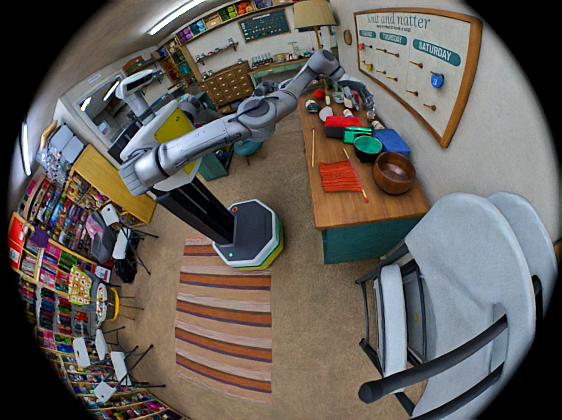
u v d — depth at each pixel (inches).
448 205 5.77
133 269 62.72
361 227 22.96
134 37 24.95
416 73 12.19
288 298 45.56
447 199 5.78
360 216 20.70
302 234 54.53
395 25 9.41
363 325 36.45
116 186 56.69
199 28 52.52
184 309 49.67
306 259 50.19
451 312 5.77
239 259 44.07
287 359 36.16
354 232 24.54
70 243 45.52
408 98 16.70
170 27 41.12
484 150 7.12
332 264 47.49
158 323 48.22
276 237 45.63
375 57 19.72
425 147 17.63
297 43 76.36
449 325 5.62
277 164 73.32
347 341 35.33
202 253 59.80
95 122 106.94
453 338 4.78
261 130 15.22
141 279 61.28
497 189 6.38
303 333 39.43
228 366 36.96
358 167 24.58
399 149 20.95
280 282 48.50
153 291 56.43
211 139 14.08
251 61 88.42
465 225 4.94
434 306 7.84
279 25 63.14
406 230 24.87
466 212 4.62
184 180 21.50
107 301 35.98
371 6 10.50
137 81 9.89
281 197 63.76
